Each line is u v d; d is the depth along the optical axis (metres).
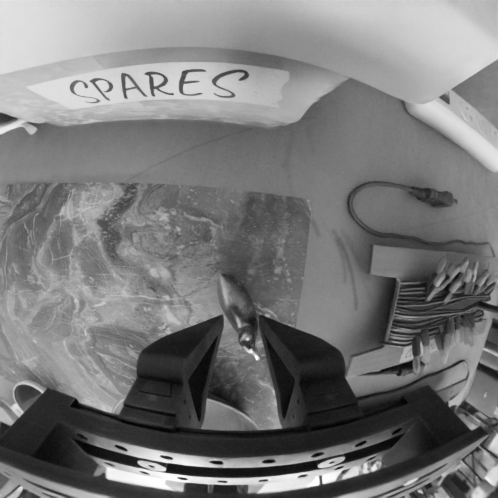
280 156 0.137
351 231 0.145
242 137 0.133
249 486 0.223
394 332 0.128
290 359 0.068
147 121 0.125
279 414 0.077
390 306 0.138
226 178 0.134
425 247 0.156
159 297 0.132
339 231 0.144
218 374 0.140
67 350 0.125
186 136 0.129
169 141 0.128
